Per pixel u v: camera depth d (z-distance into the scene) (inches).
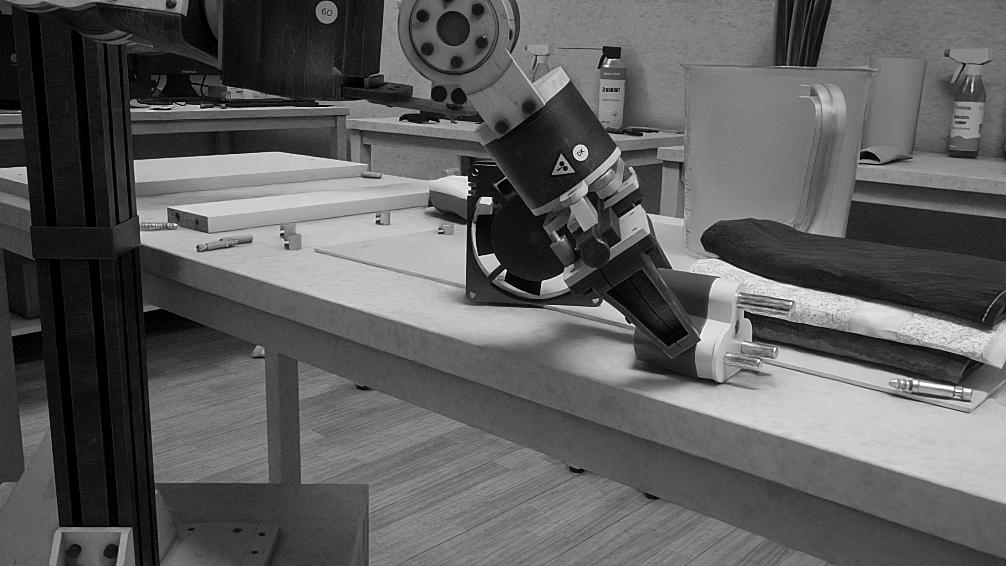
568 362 20.13
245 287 27.58
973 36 74.29
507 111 17.46
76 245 28.34
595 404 19.26
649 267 16.89
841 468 15.83
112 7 17.95
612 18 96.83
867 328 19.85
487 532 75.08
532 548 72.79
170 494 39.81
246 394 104.26
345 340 25.99
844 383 19.26
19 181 41.00
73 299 28.78
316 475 84.49
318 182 48.23
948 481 14.74
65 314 28.88
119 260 29.32
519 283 25.11
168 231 33.77
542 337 21.92
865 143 75.99
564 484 84.05
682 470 19.00
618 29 96.55
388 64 120.95
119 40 20.84
